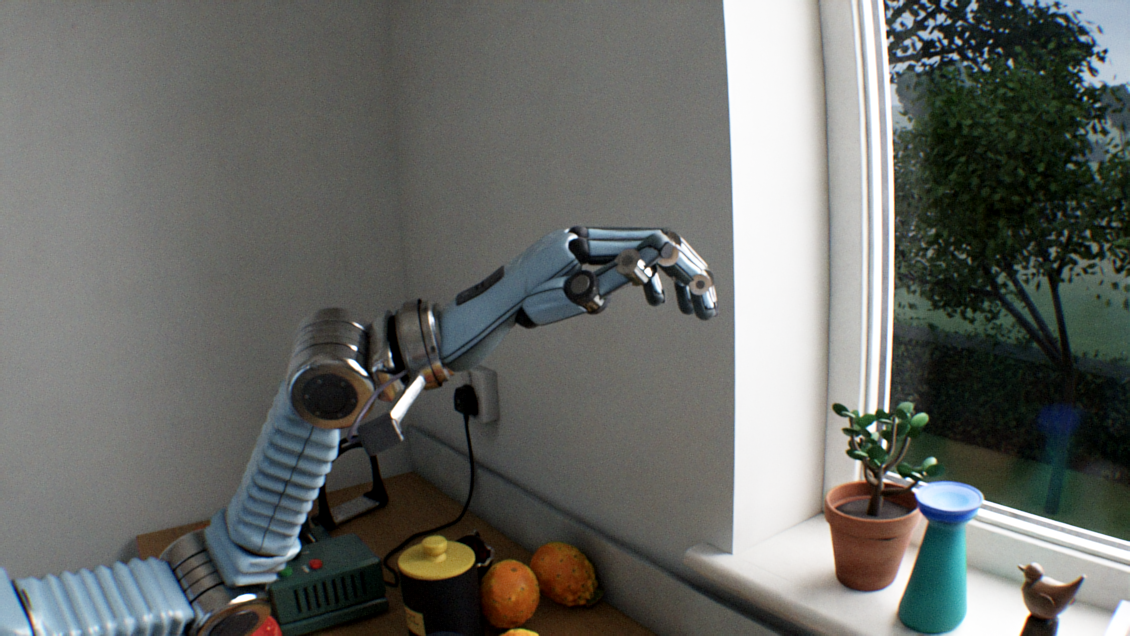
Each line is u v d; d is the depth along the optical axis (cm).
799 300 92.0
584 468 115.2
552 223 112.1
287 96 139.0
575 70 102.1
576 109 103.3
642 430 102.6
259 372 143.8
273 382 145.7
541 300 53.6
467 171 130.3
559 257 53.8
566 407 116.6
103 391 125.5
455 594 94.9
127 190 123.6
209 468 139.8
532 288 54.0
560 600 107.7
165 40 122.6
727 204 84.2
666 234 56.4
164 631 58.7
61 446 120.9
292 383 53.7
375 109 149.8
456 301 56.3
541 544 122.8
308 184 144.3
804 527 97.1
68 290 119.1
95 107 116.8
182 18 123.6
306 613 100.0
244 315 140.6
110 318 125.0
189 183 130.6
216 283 136.5
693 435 94.6
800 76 87.4
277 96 137.8
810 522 98.3
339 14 141.9
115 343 126.1
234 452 142.5
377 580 105.9
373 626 104.7
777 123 86.0
